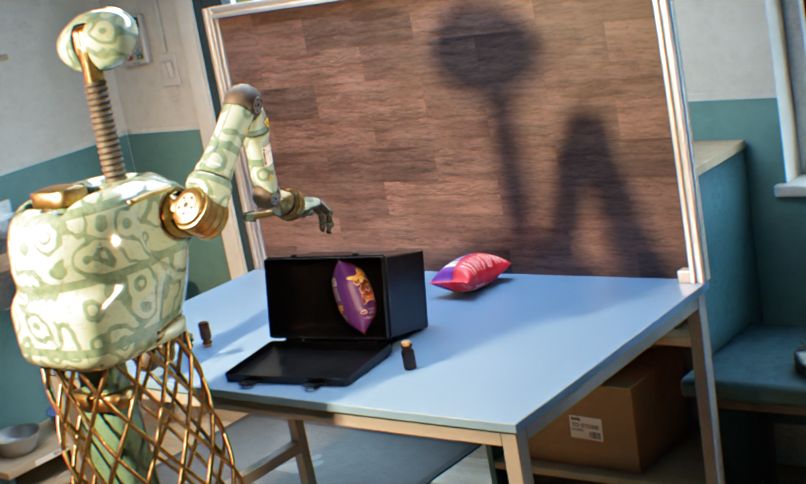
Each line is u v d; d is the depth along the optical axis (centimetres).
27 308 233.3
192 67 443.1
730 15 321.8
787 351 309.9
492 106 302.8
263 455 424.1
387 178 328.4
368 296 280.7
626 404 335.4
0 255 394.4
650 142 280.8
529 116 297.5
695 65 332.1
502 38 295.4
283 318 290.4
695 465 337.9
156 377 264.0
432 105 313.1
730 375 302.4
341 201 340.1
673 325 271.7
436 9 303.8
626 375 342.6
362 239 339.7
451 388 247.0
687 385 305.4
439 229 323.4
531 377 245.0
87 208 228.8
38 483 419.9
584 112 288.5
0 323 436.1
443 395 244.1
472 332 276.8
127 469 237.2
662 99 275.8
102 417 241.0
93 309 227.9
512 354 259.1
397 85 317.6
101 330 228.7
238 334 305.5
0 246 394.1
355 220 339.2
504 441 228.6
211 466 250.1
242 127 242.5
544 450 357.6
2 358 436.9
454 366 258.4
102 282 229.6
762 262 337.4
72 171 458.3
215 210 236.2
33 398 447.0
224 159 239.2
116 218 230.5
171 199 238.7
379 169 329.1
